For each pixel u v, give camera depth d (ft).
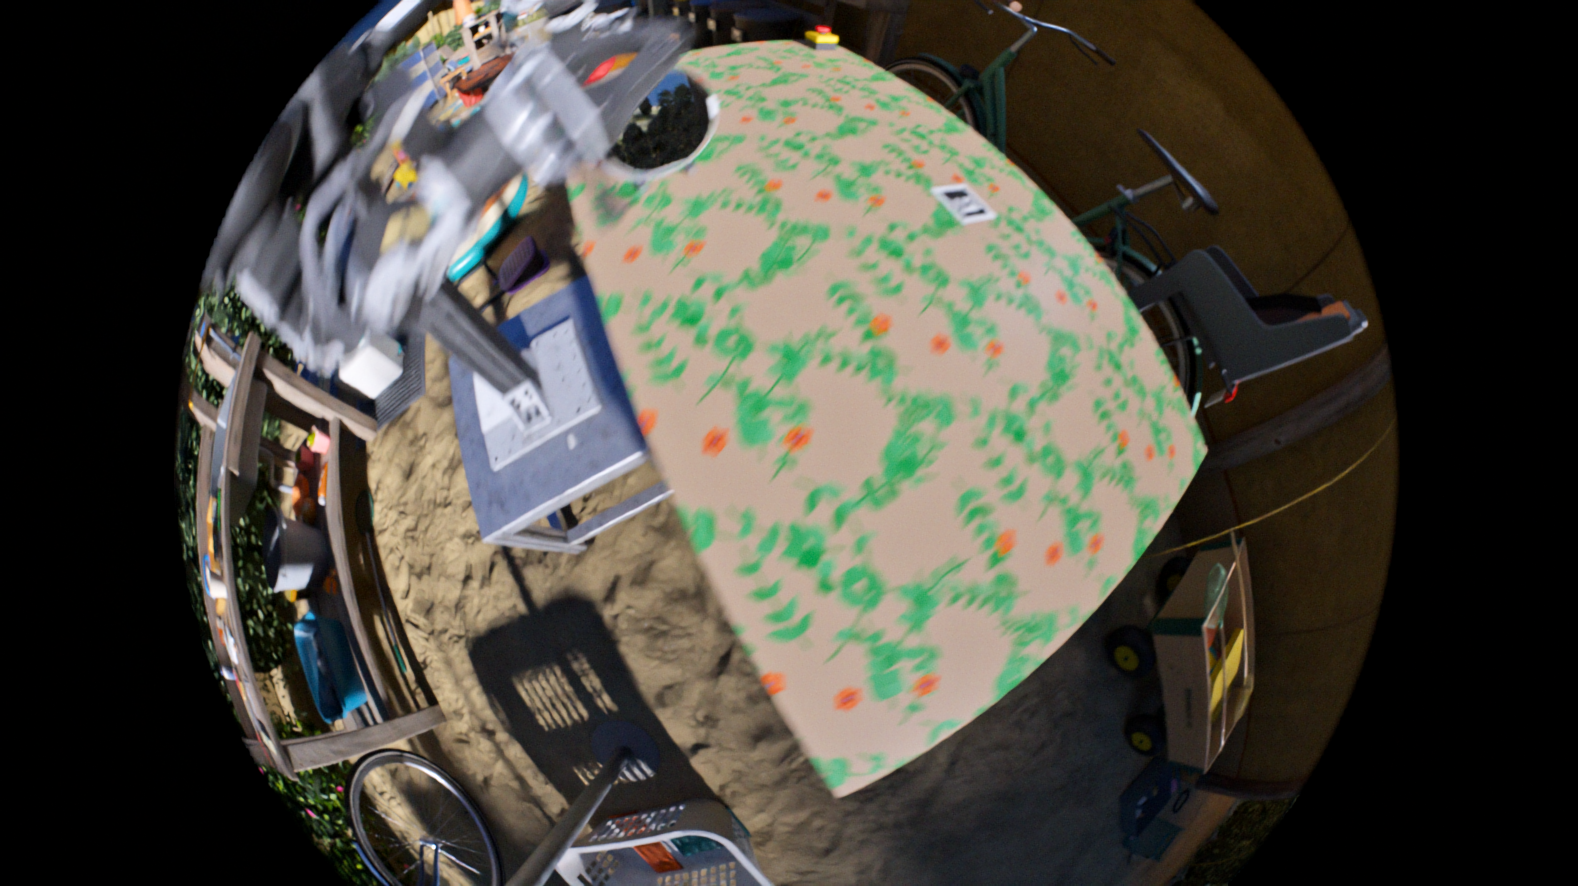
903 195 1.704
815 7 4.691
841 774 1.030
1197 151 1.504
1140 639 2.875
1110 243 2.319
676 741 3.021
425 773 2.324
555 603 3.261
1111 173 2.883
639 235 1.504
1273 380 1.876
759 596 1.176
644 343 1.364
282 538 1.412
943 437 1.358
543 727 2.887
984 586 1.231
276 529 1.527
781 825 2.829
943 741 3.162
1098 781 2.951
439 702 2.725
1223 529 3.119
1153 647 2.741
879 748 1.063
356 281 0.307
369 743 1.348
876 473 1.304
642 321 1.387
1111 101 2.107
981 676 1.146
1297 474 1.677
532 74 0.321
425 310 1.084
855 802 2.941
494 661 3.001
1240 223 1.499
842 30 4.818
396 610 2.929
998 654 1.169
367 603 2.853
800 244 1.540
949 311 1.512
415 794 2.134
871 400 1.371
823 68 2.192
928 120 2.028
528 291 4.110
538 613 3.209
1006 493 1.324
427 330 1.169
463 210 0.391
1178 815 2.421
